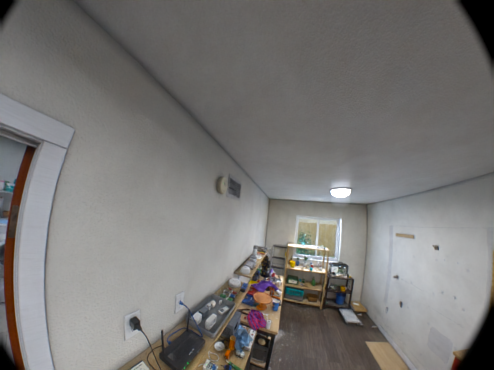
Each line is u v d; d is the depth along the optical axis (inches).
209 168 34.61
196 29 10.83
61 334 5.67
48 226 7.04
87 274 9.85
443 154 16.75
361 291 85.39
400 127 16.55
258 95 19.66
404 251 51.04
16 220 5.69
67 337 6.05
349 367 34.07
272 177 64.08
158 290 19.11
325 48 10.65
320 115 20.87
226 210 44.99
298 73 14.59
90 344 7.84
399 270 51.51
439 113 10.23
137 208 16.83
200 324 23.65
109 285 11.96
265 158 43.72
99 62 9.84
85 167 10.49
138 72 14.74
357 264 93.73
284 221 131.62
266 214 130.38
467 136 9.60
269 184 79.28
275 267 117.93
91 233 10.93
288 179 63.38
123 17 8.40
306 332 63.43
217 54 13.76
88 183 10.85
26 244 4.99
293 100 19.24
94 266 10.74
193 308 27.67
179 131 24.05
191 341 17.92
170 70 16.06
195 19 9.80
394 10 4.77
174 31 10.88
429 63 6.40
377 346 39.73
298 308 89.91
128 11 7.98
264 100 20.48
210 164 34.97
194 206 29.34
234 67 15.40
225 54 13.70
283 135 29.41
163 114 20.16
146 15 8.79
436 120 11.46
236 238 54.77
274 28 10.11
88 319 8.65
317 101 18.18
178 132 23.83
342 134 24.06
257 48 12.53
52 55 5.54
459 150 13.12
